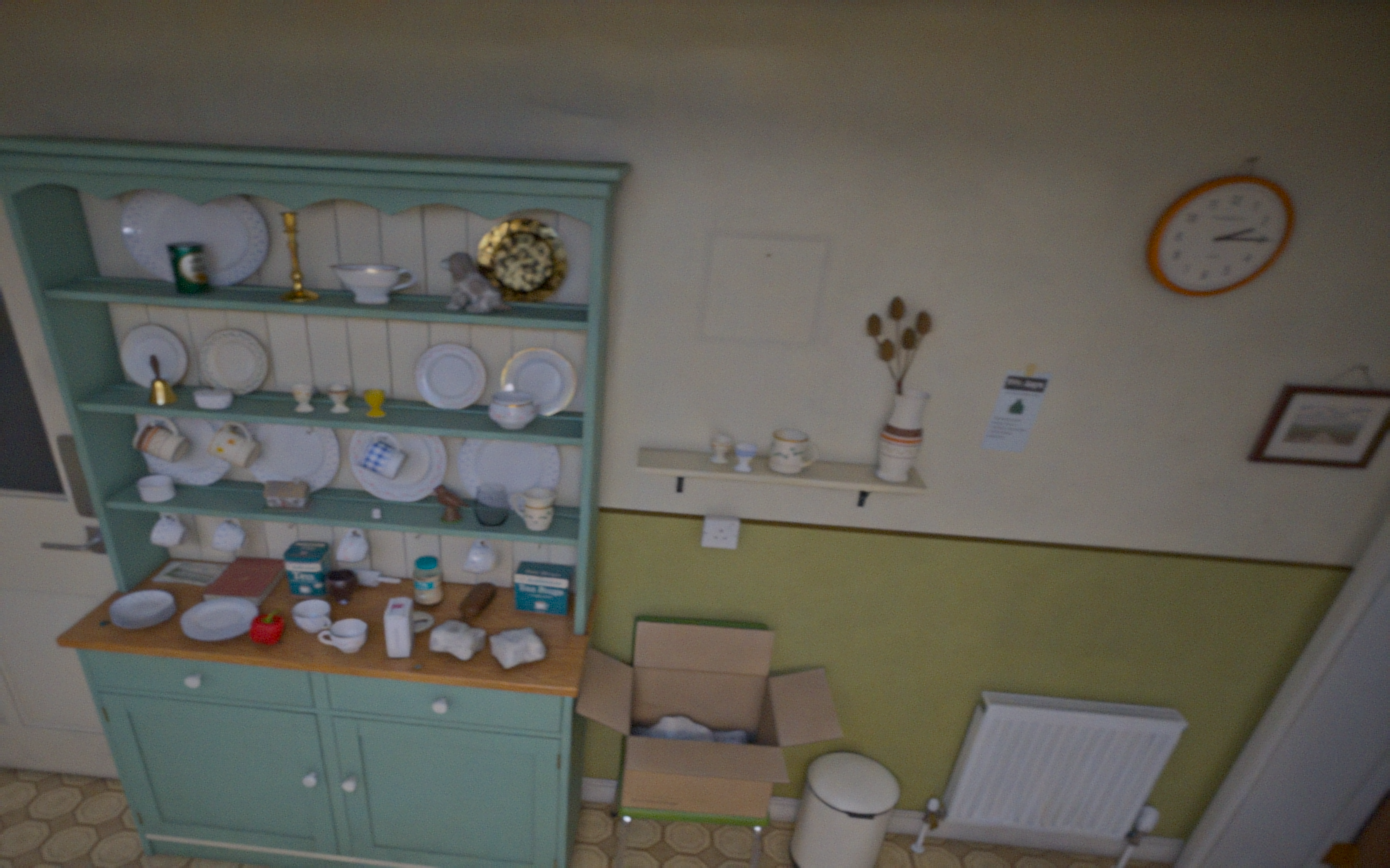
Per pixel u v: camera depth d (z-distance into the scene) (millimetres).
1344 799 2279
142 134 1861
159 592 2157
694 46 1659
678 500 2171
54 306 1872
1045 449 1993
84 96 1835
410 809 2254
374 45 1721
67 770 2748
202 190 1676
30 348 1988
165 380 1978
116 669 2102
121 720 2194
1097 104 1634
